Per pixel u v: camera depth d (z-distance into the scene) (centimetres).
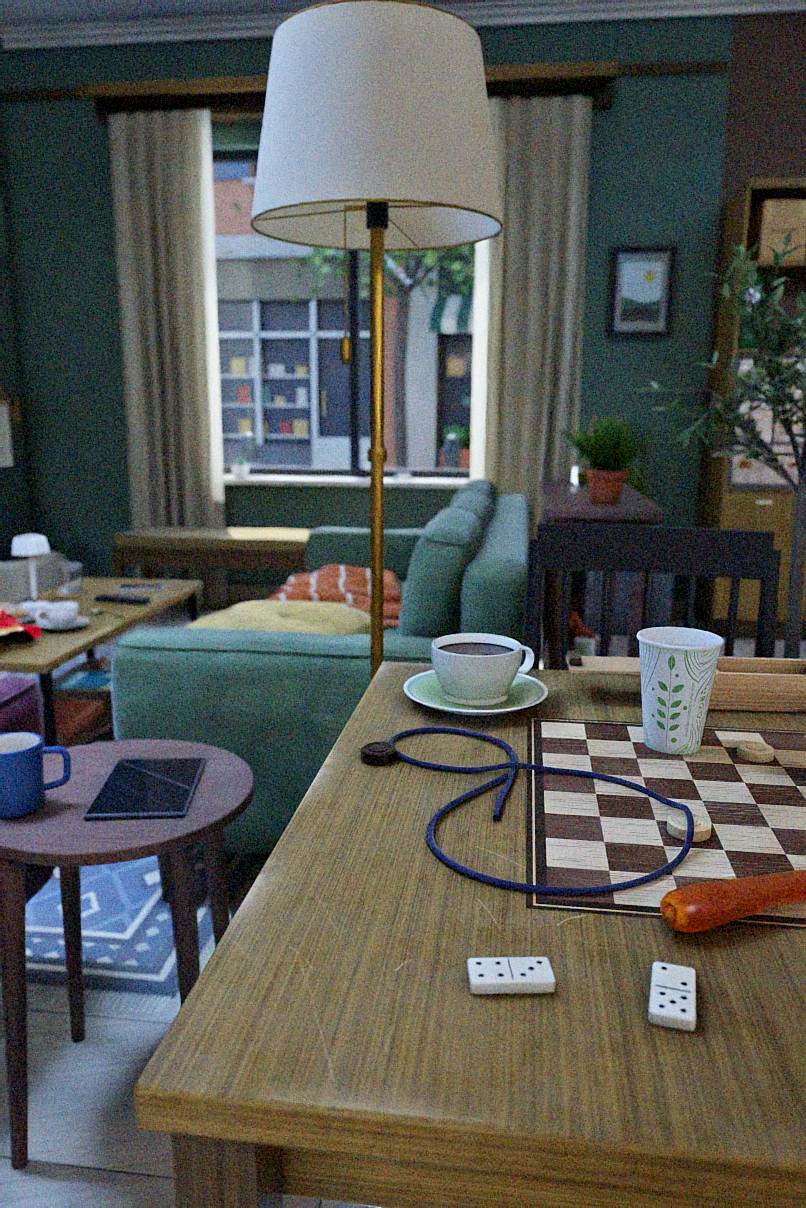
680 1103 42.5
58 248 473.1
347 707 174.9
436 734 90.6
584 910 58.8
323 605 222.4
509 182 417.0
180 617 464.4
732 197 412.1
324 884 61.9
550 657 253.6
